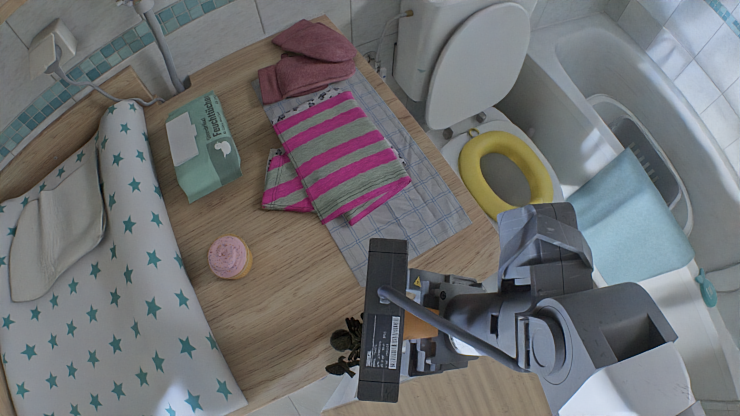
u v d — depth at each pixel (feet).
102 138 1.470
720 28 2.372
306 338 1.370
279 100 1.778
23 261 1.190
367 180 1.556
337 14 2.189
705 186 3.555
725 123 2.972
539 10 3.331
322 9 2.080
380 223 1.561
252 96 1.824
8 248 1.240
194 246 1.498
